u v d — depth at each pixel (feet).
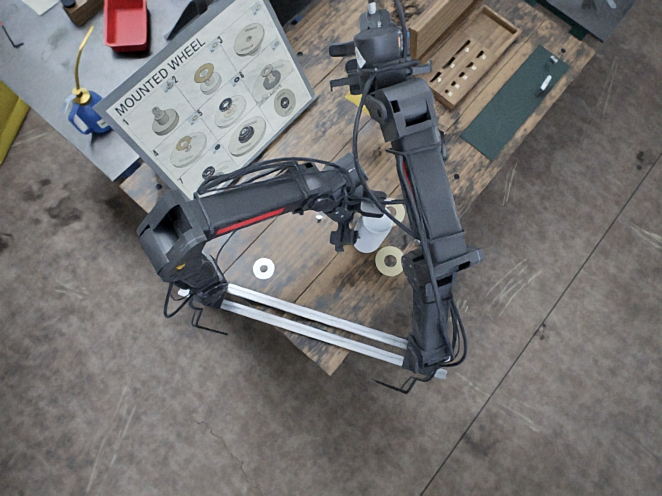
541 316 6.137
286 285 3.344
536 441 5.711
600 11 4.181
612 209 6.616
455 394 5.805
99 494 5.277
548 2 4.177
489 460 5.621
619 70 7.269
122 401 5.555
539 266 6.322
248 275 3.348
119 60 3.756
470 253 1.972
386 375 5.818
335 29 3.958
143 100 2.826
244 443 5.511
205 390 5.644
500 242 6.382
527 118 3.835
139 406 5.552
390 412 5.702
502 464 5.617
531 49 4.023
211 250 3.381
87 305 5.831
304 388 5.718
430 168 1.898
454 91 3.752
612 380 5.966
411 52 3.585
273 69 3.368
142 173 3.508
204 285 2.577
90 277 5.926
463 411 5.756
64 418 5.468
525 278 6.264
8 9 3.823
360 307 3.333
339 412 5.667
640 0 7.672
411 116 1.855
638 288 6.321
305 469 5.475
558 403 5.849
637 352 6.083
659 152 6.914
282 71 3.428
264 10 3.130
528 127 3.813
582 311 6.188
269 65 3.331
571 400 5.869
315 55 3.877
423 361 2.736
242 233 3.429
